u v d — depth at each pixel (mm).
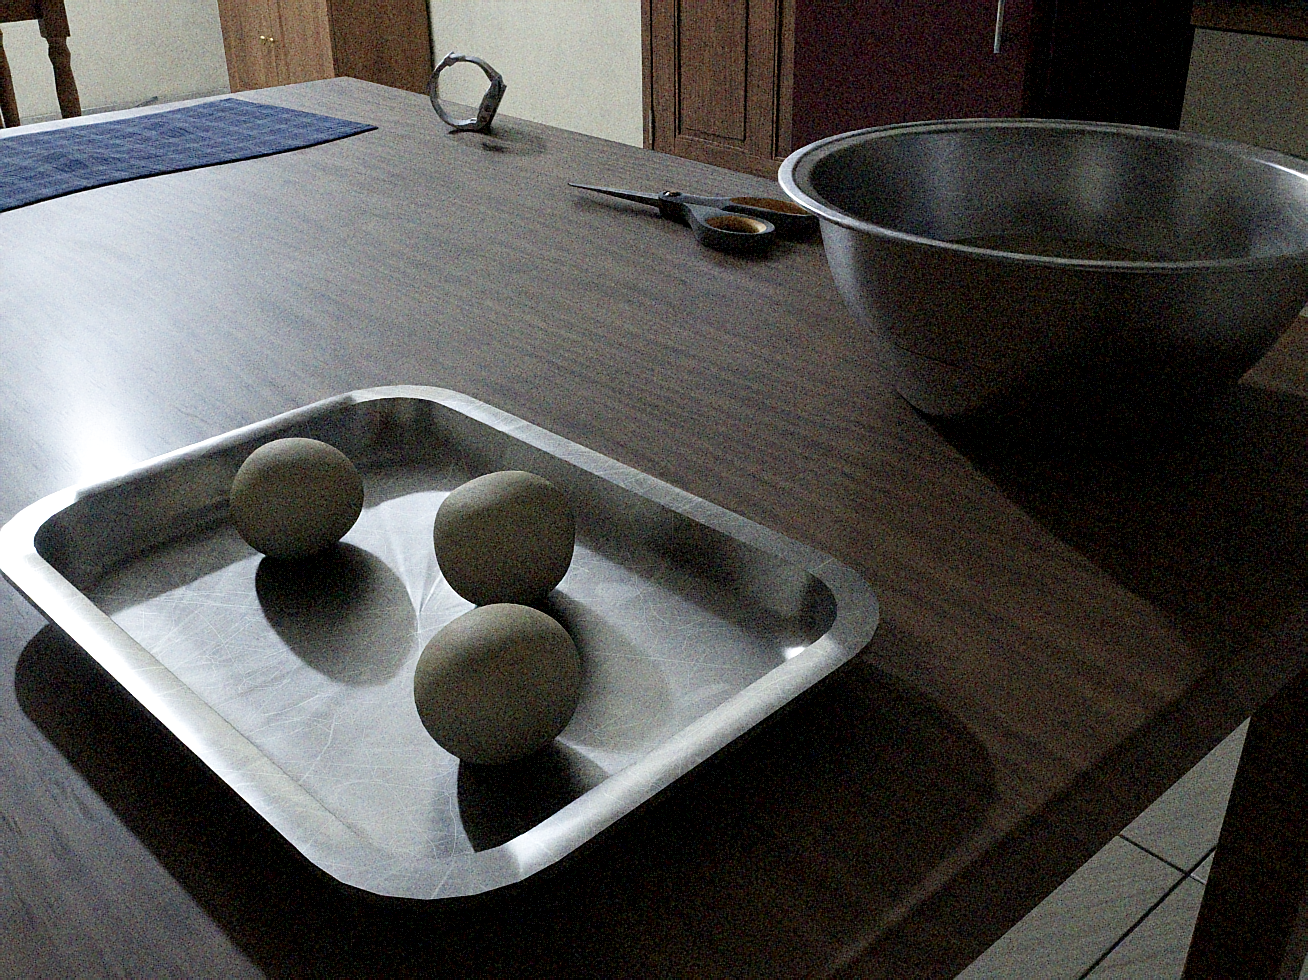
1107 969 1342
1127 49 2401
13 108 4187
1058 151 665
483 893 295
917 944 322
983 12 2244
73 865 336
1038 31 2191
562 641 365
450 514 431
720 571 446
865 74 2484
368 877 299
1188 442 557
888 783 362
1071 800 359
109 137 1144
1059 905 1425
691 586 452
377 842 342
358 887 296
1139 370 496
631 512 472
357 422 547
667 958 307
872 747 376
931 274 499
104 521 477
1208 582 454
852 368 636
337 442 542
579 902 323
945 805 353
